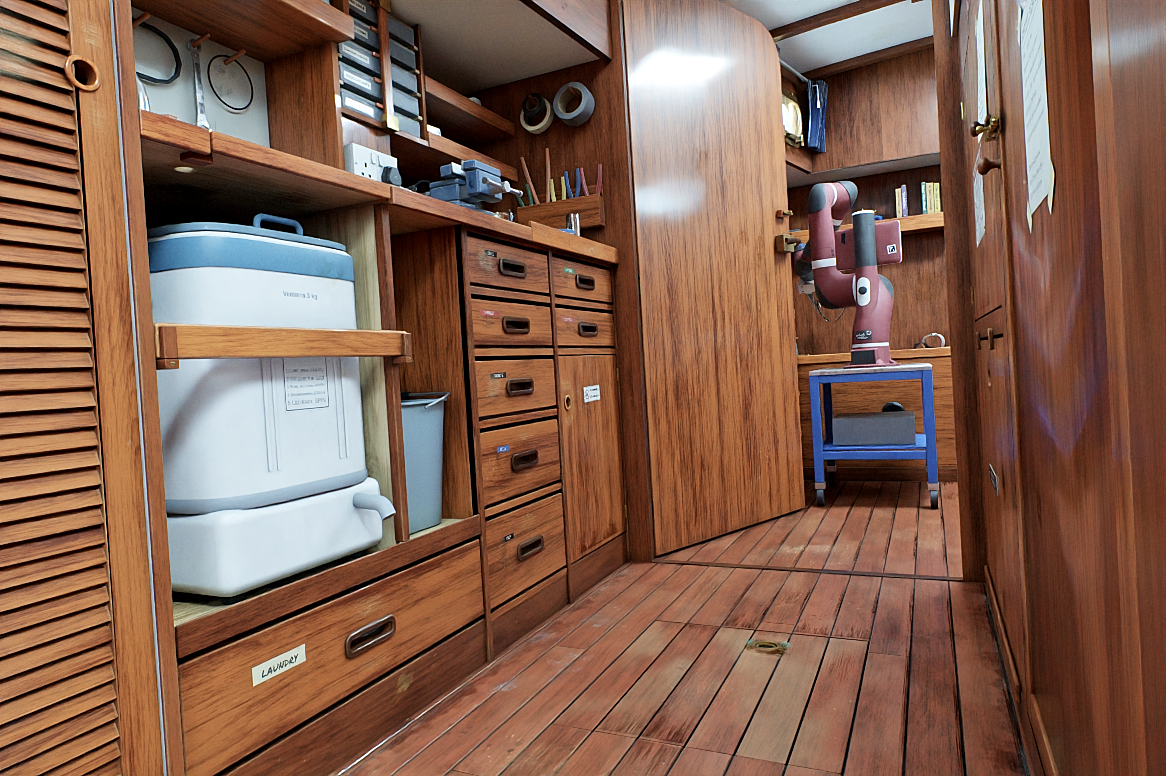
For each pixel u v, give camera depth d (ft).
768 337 8.458
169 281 3.188
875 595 5.609
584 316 6.374
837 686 4.118
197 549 3.171
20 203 2.398
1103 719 1.773
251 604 3.141
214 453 3.176
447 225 4.745
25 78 2.435
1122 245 1.309
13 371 2.355
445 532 4.402
